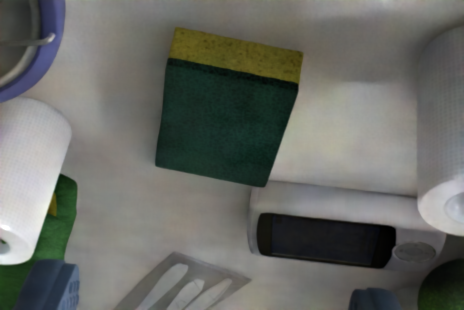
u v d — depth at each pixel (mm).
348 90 351
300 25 322
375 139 377
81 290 576
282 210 407
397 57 329
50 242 431
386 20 313
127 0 324
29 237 358
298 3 312
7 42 226
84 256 529
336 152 391
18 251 365
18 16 271
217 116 342
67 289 184
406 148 380
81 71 367
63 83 376
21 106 384
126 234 494
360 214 403
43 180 373
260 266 504
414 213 403
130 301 580
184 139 359
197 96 332
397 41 321
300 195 409
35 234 364
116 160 425
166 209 461
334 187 413
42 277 185
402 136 373
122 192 452
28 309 171
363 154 389
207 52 326
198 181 431
